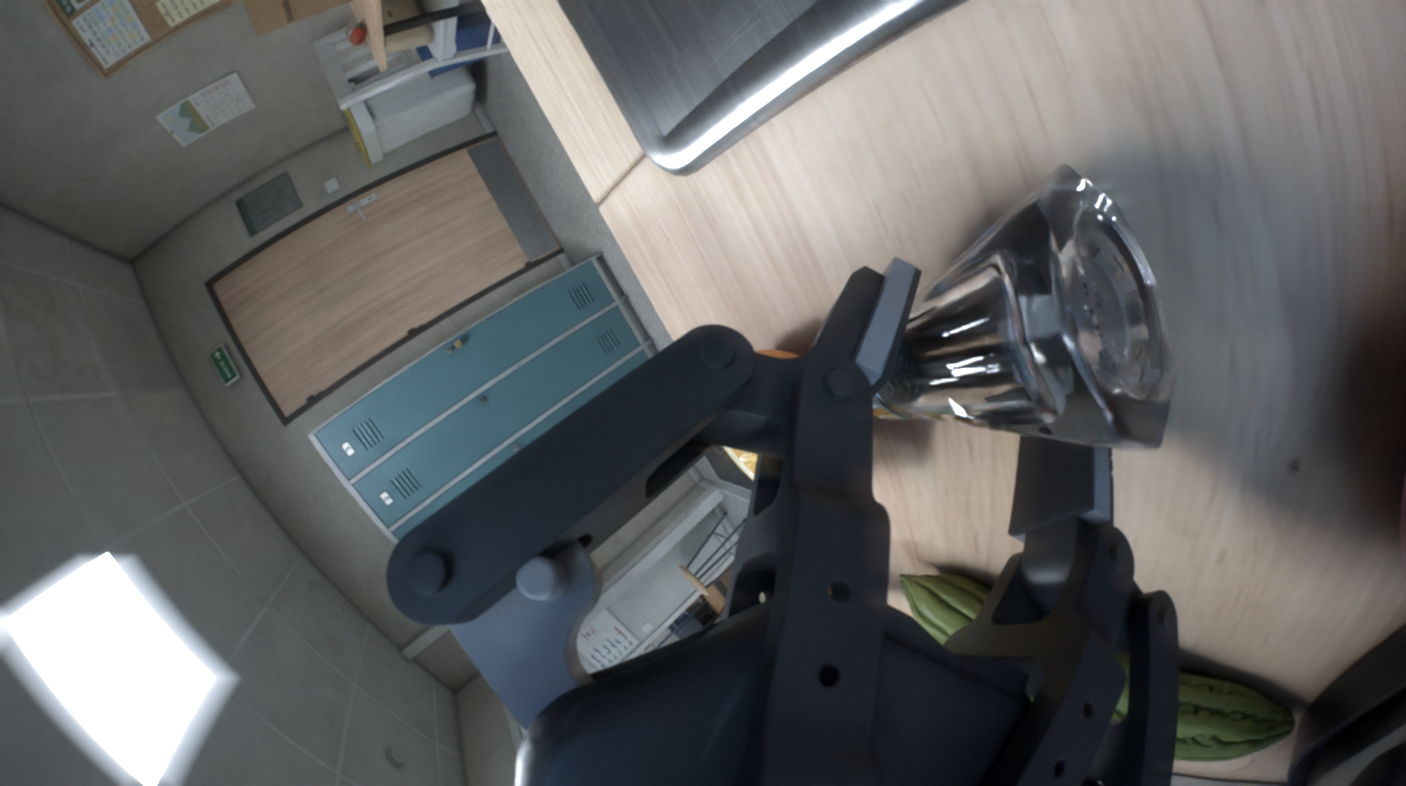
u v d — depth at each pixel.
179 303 1.334
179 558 0.840
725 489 3.006
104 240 0.848
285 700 0.918
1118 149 0.051
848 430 0.056
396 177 2.040
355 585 1.879
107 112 0.488
